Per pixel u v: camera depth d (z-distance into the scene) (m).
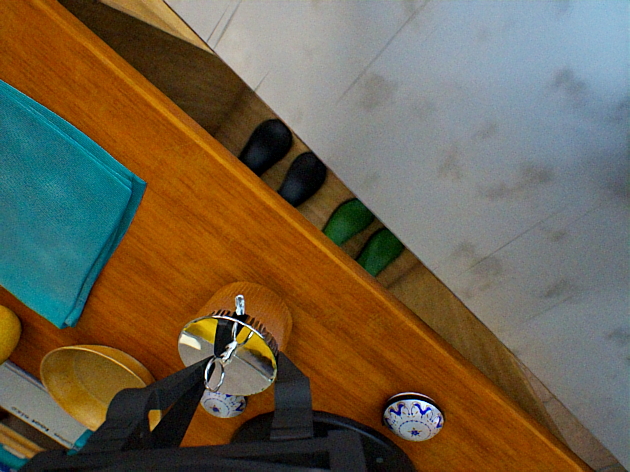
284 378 0.166
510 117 0.169
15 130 0.217
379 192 0.199
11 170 0.232
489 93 0.166
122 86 0.196
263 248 0.229
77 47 0.190
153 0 0.739
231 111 0.817
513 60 0.158
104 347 0.295
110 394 0.339
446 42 0.160
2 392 0.374
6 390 0.370
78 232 0.246
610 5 0.143
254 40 0.175
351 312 0.239
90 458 0.119
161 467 0.100
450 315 0.621
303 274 0.232
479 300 0.219
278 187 0.884
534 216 0.188
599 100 0.159
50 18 0.186
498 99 0.166
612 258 0.191
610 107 0.159
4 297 0.306
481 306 0.221
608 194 0.176
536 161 0.175
